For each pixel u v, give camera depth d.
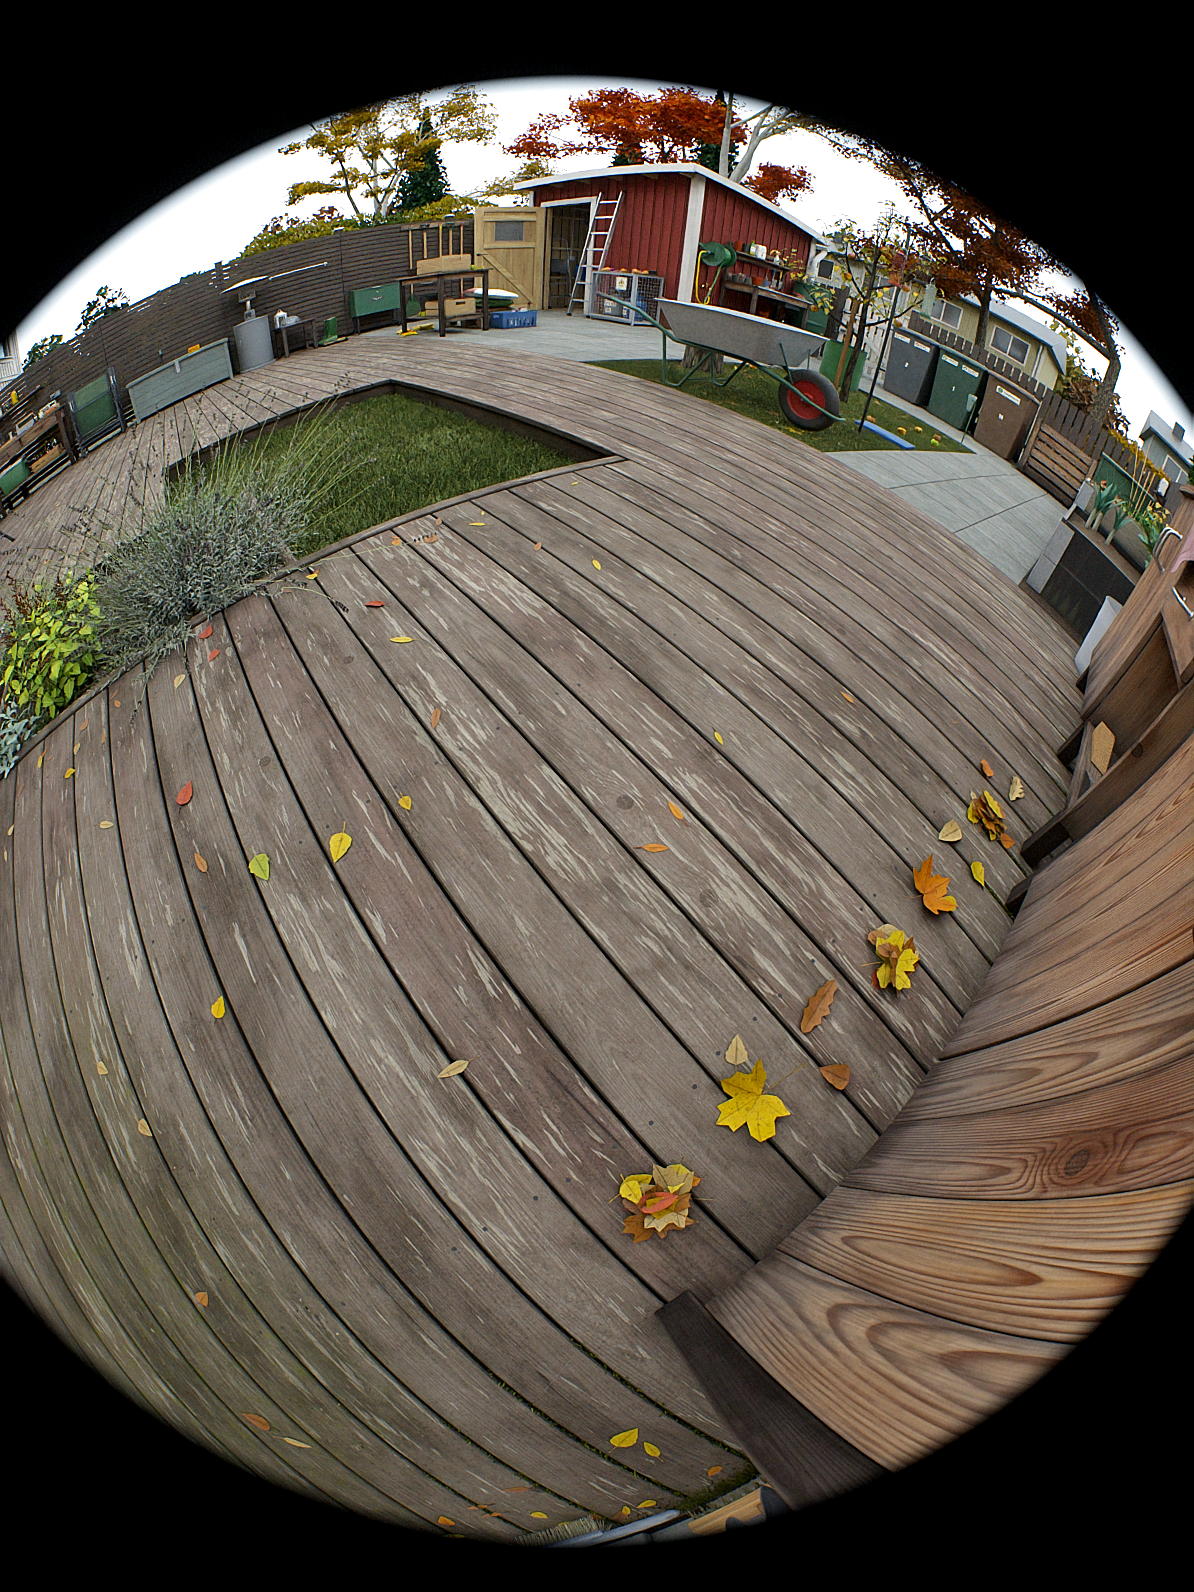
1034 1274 0.113
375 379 2.364
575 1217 0.510
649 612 1.055
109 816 0.748
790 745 0.893
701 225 2.843
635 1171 0.542
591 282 3.926
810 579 1.186
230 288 2.532
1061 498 3.026
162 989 0.605
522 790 0.815
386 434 2.007
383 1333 0.390
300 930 0.680
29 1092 0.448
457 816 0.787
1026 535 1.882
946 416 3.647
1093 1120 0.179
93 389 2.363
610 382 2.198
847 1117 0.570
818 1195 0.526
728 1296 0.360
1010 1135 0.262
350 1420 0.281
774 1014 0.658
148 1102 0.510
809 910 0.730
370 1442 0.258
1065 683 1.131
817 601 1.135
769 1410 0.162
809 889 0.748
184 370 3.052
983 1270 0.156
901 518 1.540
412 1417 0.306
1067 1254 0.103
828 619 1.100
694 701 0.928
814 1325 0.231
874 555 1.319
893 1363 0.133
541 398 1.945
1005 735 0.962
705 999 0.662
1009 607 1.314
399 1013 0.633
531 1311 0.433
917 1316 0.163
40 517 1.953
